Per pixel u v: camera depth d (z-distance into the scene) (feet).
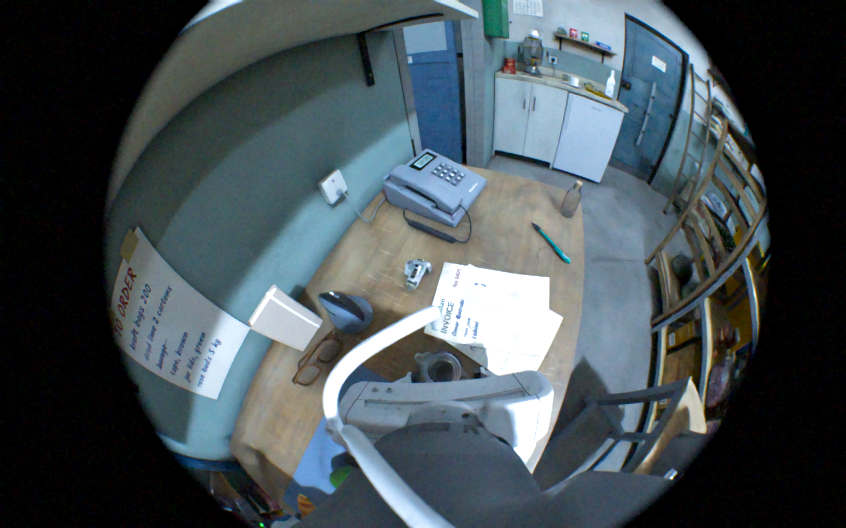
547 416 0.377
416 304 1.218
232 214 0.726
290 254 1.183
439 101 4.656
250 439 0.588
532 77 4.123
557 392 0.808
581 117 4.188
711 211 1.411
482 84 3.798
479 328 1.080
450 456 0.188
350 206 1.620
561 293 1.148
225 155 0.580
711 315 1.019
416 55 3.709
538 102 4.491
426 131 5.626
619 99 4.092
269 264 1.035
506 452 0.211
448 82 4.105
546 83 3.920
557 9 2.497
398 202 1.682
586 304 3.386
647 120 3.857
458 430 0.262
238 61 0.297
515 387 0.509
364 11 0.441
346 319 1.013
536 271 1.262
